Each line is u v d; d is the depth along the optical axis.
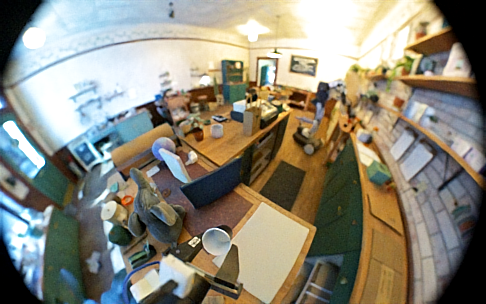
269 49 3.807
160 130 0.673
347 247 0.371
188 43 2.406
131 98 2.083
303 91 3.695
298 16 1.433
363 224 0.350
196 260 0.303
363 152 0.764
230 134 0.922
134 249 0.285
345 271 0.267
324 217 0.890
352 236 0.390
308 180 1.621
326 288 0.348
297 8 1.136
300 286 0.549
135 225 0.232
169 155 0.436
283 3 1.079
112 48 1.119
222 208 0.473
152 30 1.513
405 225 0.219
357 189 0.586
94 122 1.396
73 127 1.126
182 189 0.346
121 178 0.565
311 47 2.805
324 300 0.289
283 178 1.670
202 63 3.148
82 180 1.378
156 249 0.309
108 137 1.950
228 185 0.488
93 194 1.203
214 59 3.381
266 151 1.624
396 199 0.370
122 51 1.329
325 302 0.276
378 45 0.780
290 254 0.309
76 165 1.286
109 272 0.486
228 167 0.434
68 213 0.680
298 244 0.334
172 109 2.754
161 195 0.507
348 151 1.032
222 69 3.816
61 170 0.917
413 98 0.317
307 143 2.126
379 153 0.749
